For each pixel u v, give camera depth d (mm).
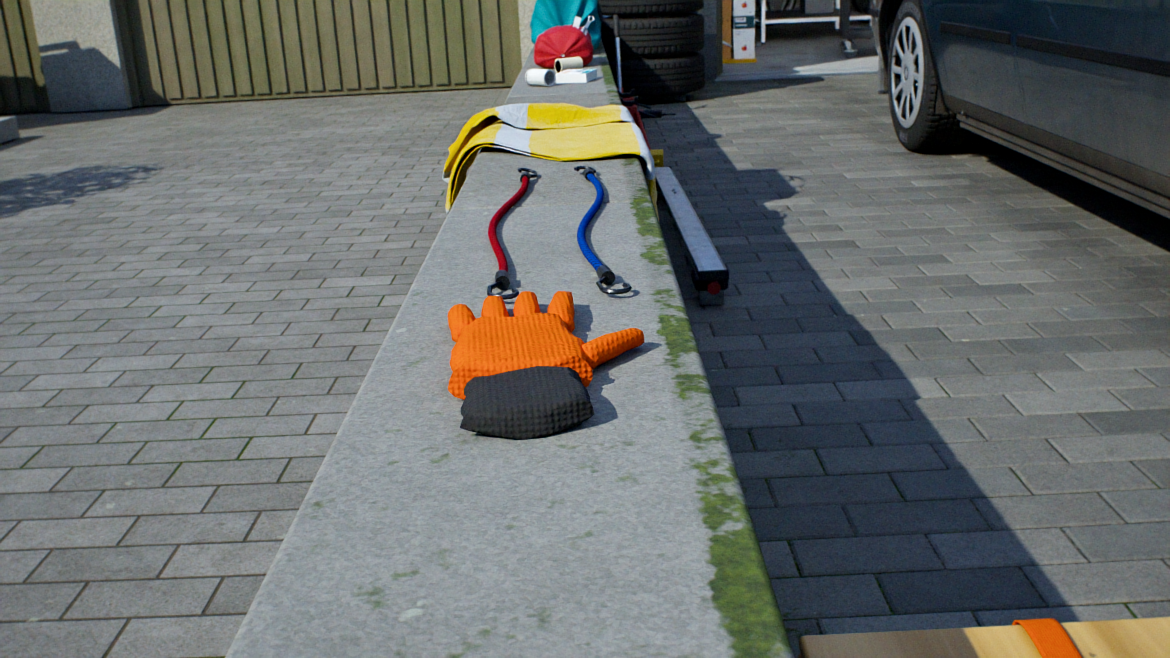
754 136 5026
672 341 766
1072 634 713
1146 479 1693
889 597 1425
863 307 2572
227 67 7484
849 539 1568
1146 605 1375
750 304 2634
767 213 3536
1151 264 2800
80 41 7299
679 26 6110
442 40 7435
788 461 1817
